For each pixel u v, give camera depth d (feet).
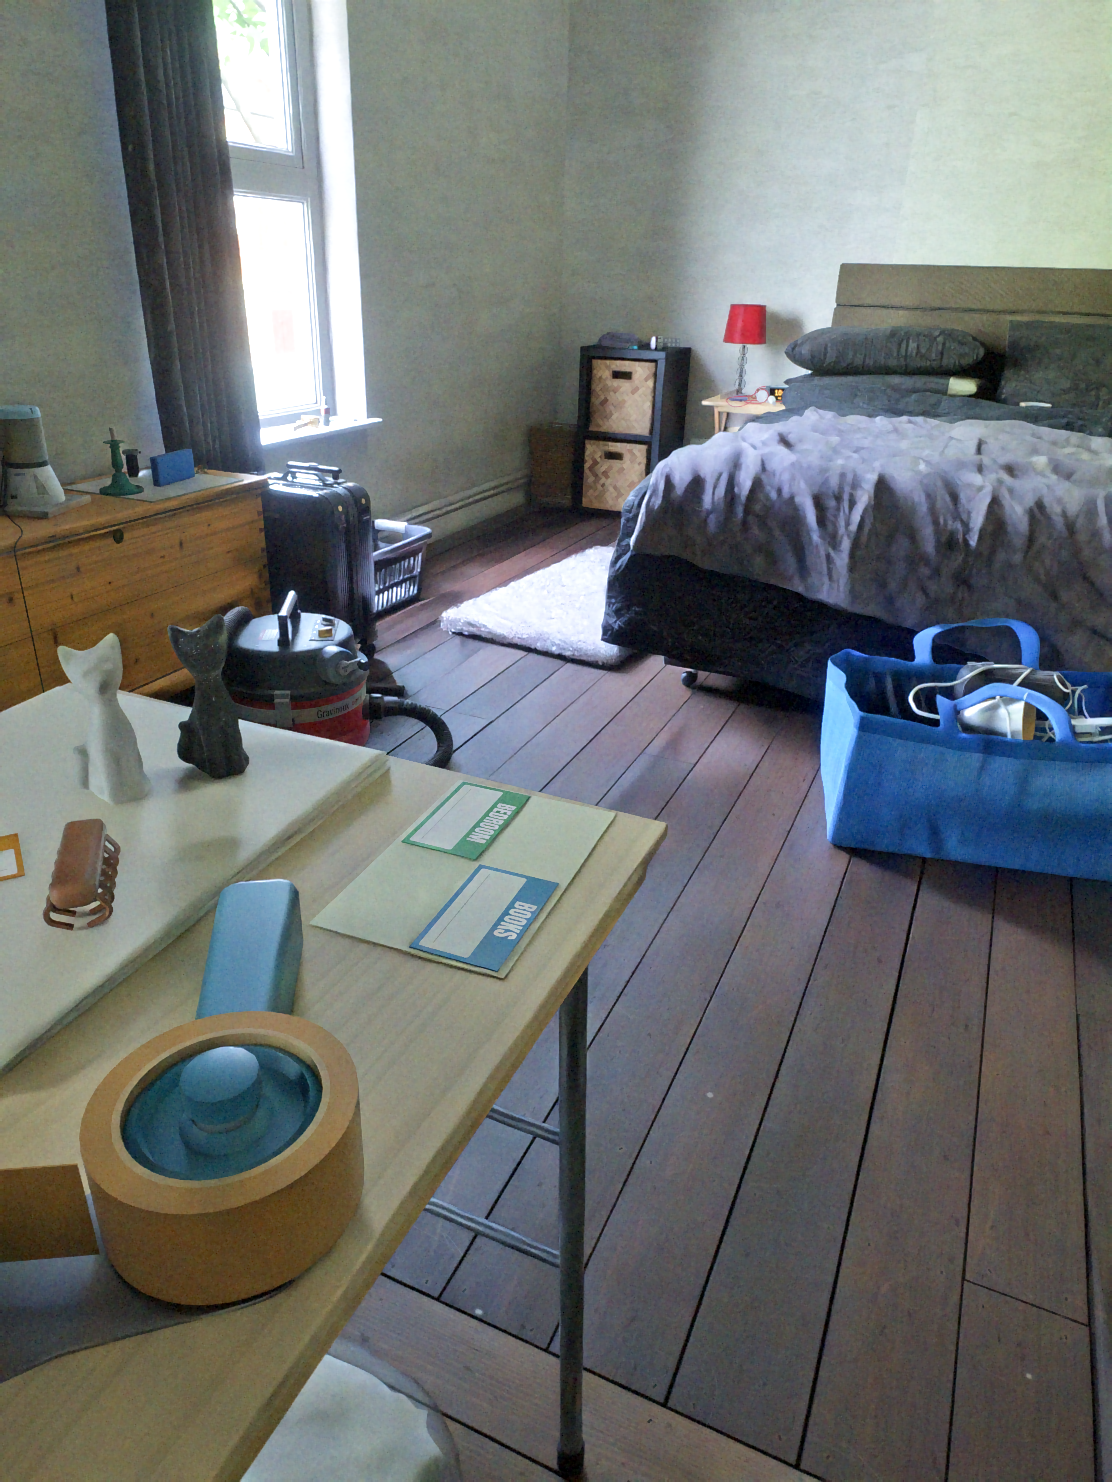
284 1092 1.333
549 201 15.453
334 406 12.375
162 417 9.026
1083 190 12.132
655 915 6.129
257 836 2.121
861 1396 3.528
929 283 12.955
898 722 6.468
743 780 7.798
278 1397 1.139
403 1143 1.442
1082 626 7.497
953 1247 4.080
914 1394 3.539
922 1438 3.404
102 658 2.121
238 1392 1.118
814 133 14.100
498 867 2.105
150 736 2.549
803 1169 4.417
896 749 6.512
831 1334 3.731
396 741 8.259
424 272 12.750
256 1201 1.141
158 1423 1.086
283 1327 1.188
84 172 8.064
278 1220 1.172
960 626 7.903
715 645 8.892
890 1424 3.444
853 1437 3.403
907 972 5.696
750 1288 3.892
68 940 1.782
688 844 6.903
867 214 14.212
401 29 11.340
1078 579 7.419
